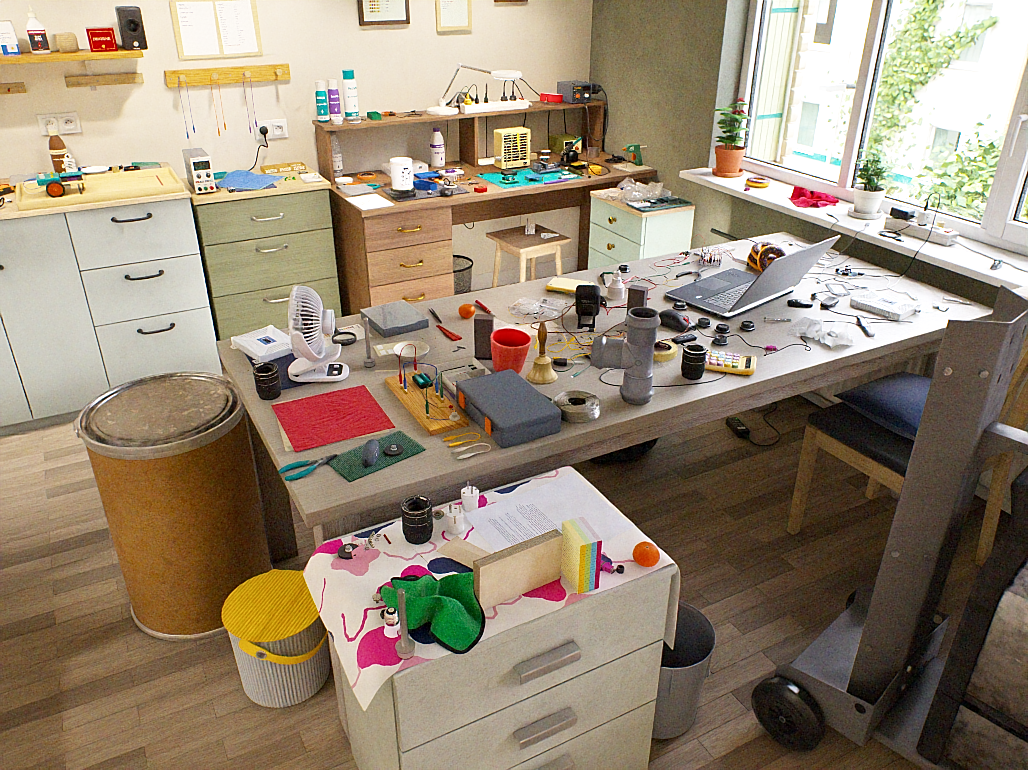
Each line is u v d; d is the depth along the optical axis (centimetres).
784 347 232.6
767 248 282.5
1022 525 155.7
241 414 224.0
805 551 270.6
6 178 341.9
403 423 196.2
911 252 284.5
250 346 227.8
